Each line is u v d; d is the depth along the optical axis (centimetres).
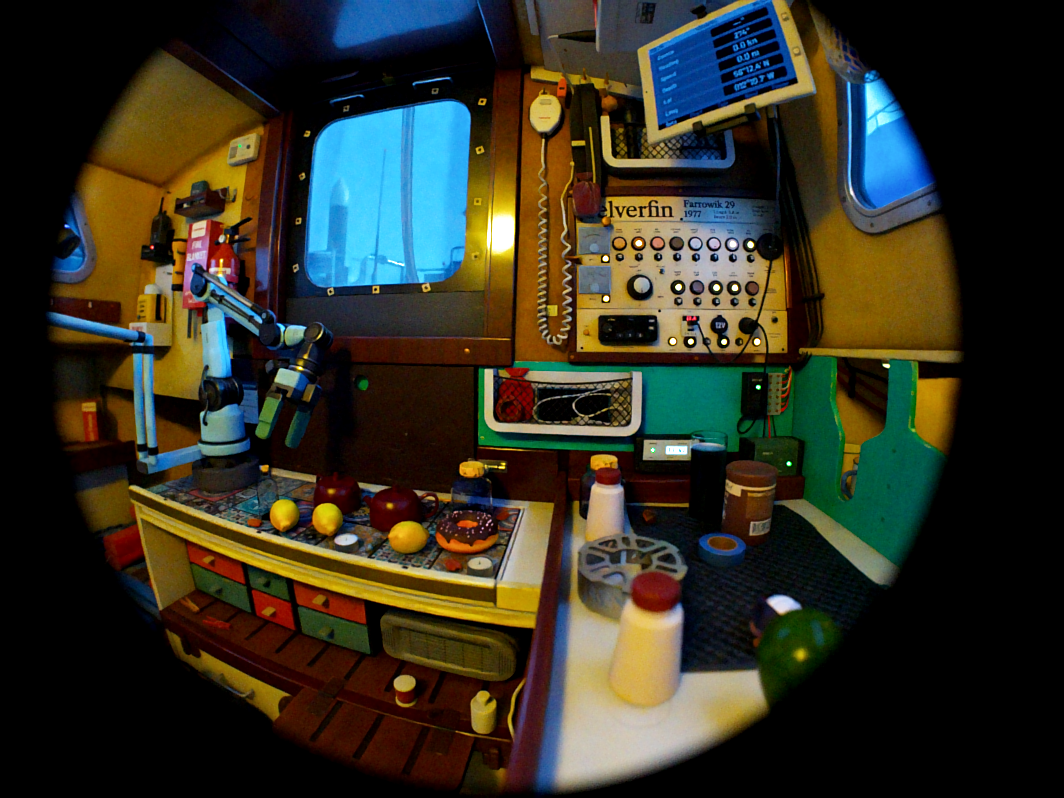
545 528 64.2
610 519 51.5
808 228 59.8
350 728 43.5
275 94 84.7
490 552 56.1
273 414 60.9
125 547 76.4
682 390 71.6
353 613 61.5
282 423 87.5
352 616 61.6
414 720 47.0
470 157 84.4
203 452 70.8
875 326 46.3
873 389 62.8
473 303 83.9
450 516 60.2
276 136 89.2
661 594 24.5
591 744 20.2
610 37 52.9
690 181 72.1
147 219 97.5
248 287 92.0
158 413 135.1
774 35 35.4
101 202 80.1
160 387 99.7
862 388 64.3
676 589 24.9
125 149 76.9
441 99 86.1
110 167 79.1
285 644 60.9
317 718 44.2
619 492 52.2
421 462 80.4
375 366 82.6
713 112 43.6
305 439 86.2
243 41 69.2
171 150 87.3
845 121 42.0
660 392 72.4
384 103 89.0
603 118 71.0
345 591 50.2
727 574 40.7
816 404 59.2
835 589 32.8
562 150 77.0
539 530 63.5
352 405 83.7
